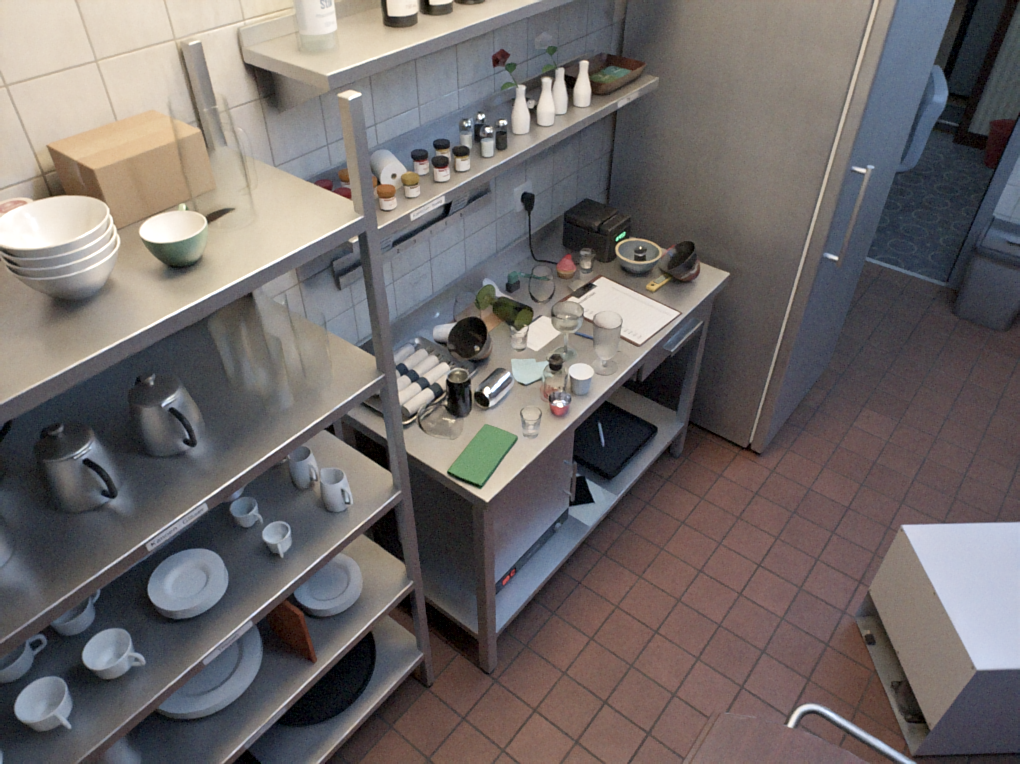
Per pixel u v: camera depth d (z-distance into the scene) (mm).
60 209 1122
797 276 2553
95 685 1398
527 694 2324
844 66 2123
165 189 1301
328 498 1676
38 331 1053
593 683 2351
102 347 1026
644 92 2303
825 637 2473
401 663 2184
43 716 1348
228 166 1447
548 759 2178
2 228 1066
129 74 1350
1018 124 3459
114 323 1067
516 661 2406
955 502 2906
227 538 1652
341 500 1685
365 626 1883
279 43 1501
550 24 2229
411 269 2182
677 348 2387
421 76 1908
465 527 2165
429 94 1955
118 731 1342
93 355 1015
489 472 1832
